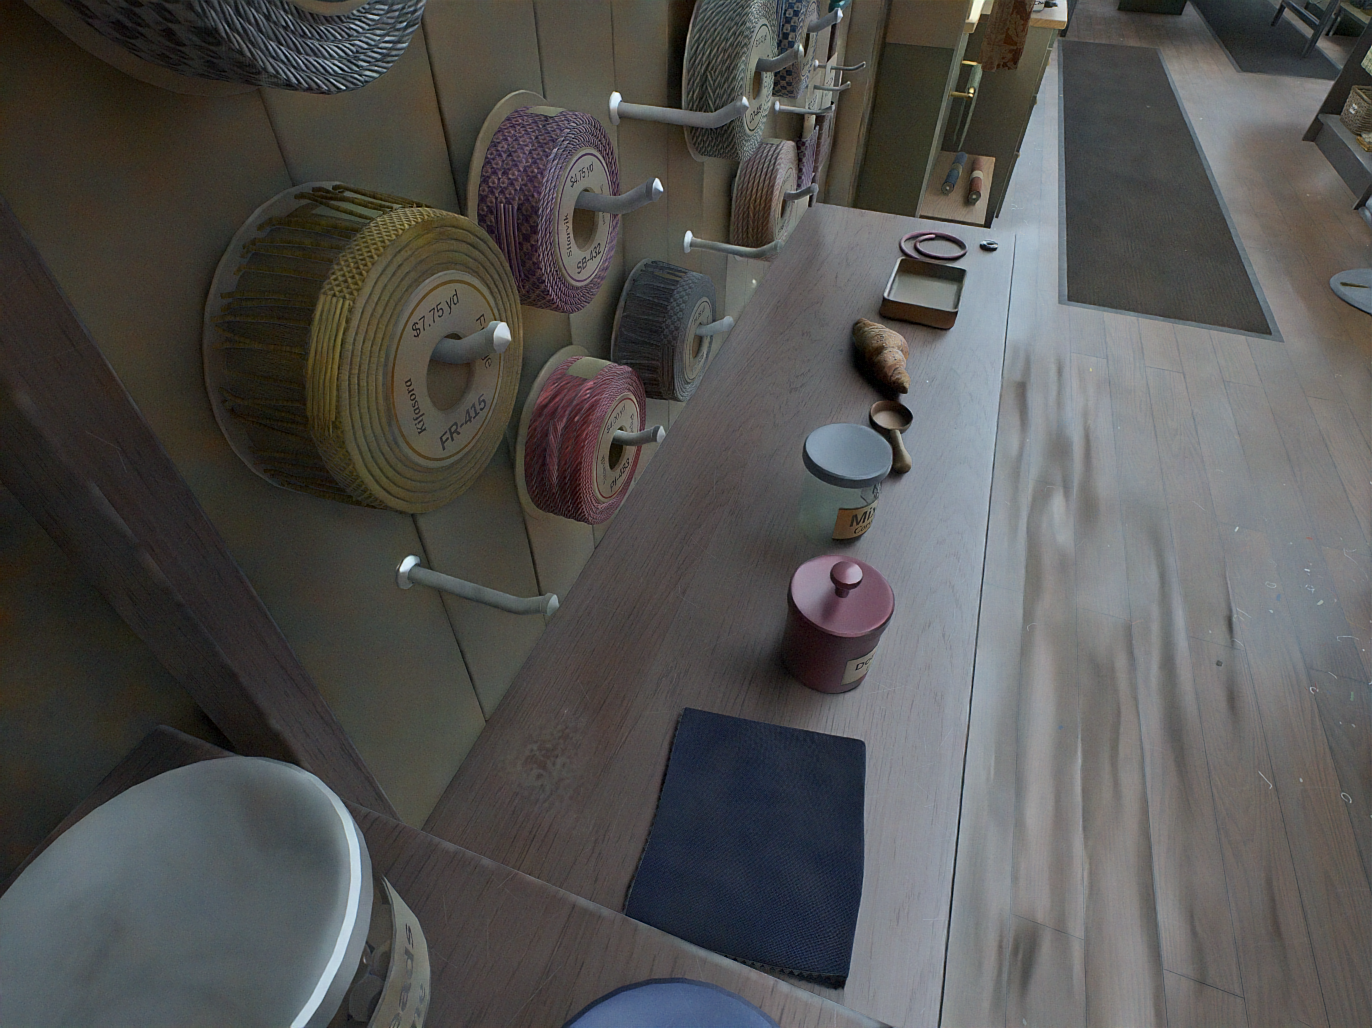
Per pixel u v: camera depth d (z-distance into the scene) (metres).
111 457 0.245
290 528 0.340
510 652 0.609
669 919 0.490
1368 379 2.528
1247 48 5.992
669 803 0.547
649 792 0.563
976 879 1.334
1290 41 6.195
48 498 0.257
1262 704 1.603
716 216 0.845
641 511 0.784
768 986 0.276
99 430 0.239
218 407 0.271
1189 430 2.307
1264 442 2.268
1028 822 1.410
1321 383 2.506
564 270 0.414
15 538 0.289
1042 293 2.943
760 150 0.820
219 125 0.259
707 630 0.673
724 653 0.655
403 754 0.488
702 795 0.551
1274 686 1.637
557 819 0.547
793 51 0.614
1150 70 5.449
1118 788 1.462
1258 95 5.027
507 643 0.599
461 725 0.558
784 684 0.633
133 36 0.198
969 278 1.180
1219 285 3.002
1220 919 1.292
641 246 0.655
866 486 0.682
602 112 0.523
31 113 0.207
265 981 0.178
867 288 1.151
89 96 0.219
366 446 0.273
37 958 0.181
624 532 0.762
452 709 0.537
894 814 0.553
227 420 0.276
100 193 0.229
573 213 0.442
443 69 0.359
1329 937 1.273
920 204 2.391
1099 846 1.380
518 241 0.385
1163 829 1.404
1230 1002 1.202
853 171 2.287
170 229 0.252
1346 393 2.465
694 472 0.831
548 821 0.546
